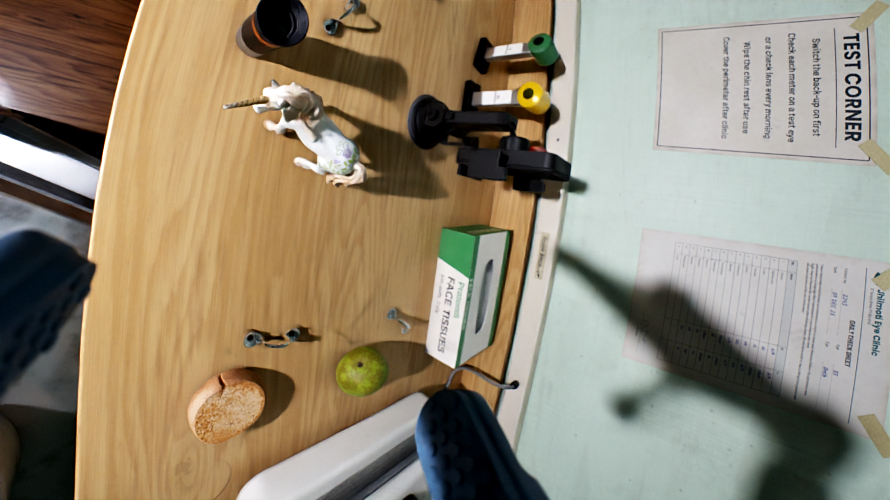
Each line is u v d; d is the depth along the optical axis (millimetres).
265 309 277
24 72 520
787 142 334
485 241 461
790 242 319
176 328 217
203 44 225
